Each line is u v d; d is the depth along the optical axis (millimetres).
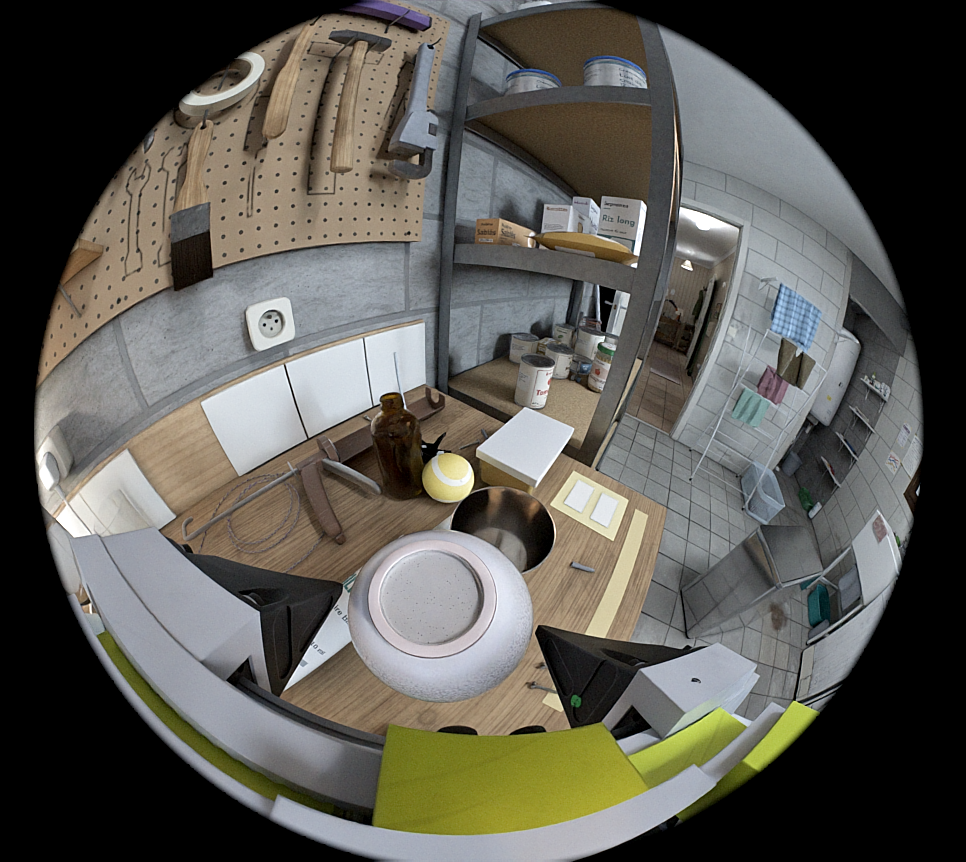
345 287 363
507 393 641
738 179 628
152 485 174
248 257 199
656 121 121
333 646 152
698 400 1780
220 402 253
